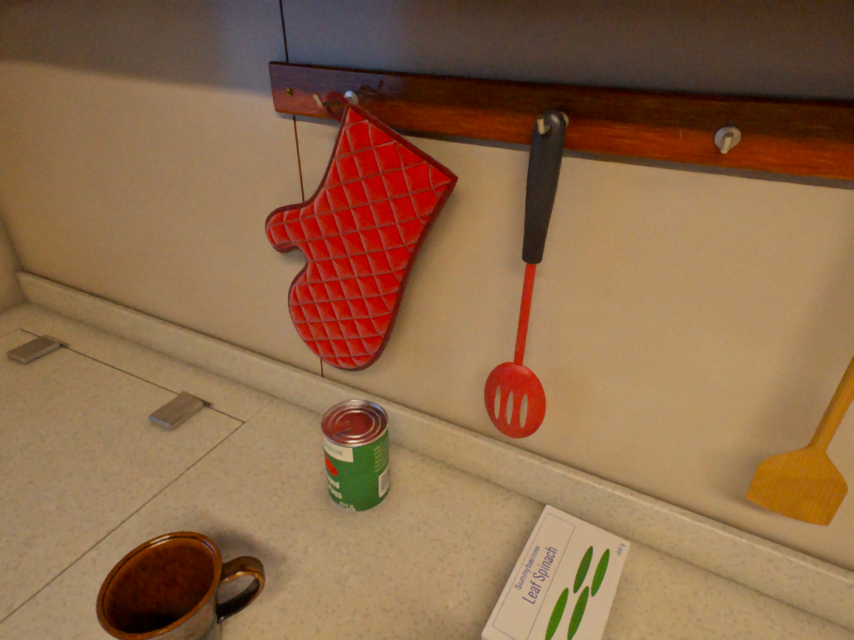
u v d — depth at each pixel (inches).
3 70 30.14
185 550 18.97
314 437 28.54
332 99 20.59
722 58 14.95
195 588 19.50
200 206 27.75
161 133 26.64
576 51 16.49
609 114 16.33
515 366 20.52
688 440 20.68
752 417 19.11
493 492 25.53
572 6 16.02
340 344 24.22
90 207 32.33
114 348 35.48
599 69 16.42
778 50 14.35
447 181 18.43
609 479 23.31
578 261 19.46
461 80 17.97
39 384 32.23
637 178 17.28
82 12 25.42
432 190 18.61
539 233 17.64
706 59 15.11
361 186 19.83
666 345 19.36
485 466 25.66
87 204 32.33
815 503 17.48
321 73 20.31
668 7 15.00
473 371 24.15
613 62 16.17
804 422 18.36
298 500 25.01
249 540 23.21
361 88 19.81
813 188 15.32
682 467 21.34
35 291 39.13
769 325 17.46
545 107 17.09
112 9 24.48
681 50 15.28
